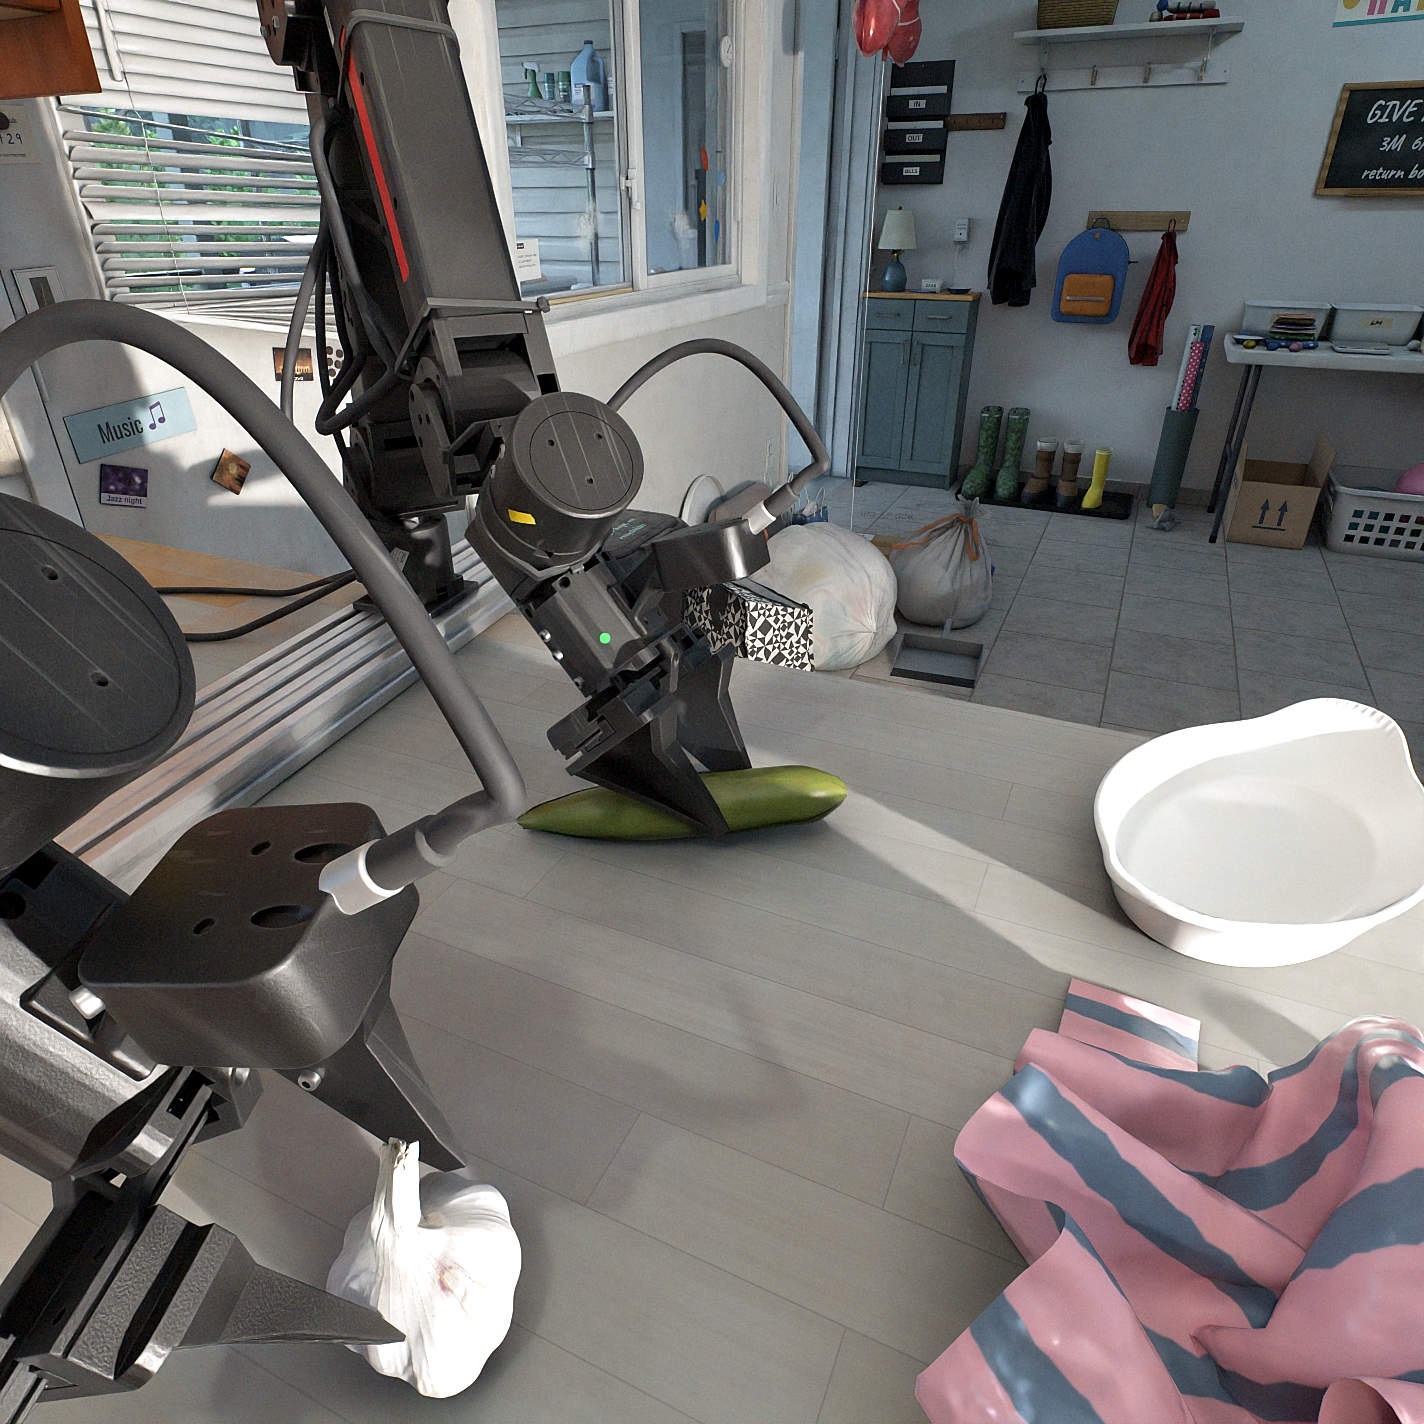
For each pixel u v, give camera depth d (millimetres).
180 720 184
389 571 153
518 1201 324
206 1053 173
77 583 180
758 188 3052
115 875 462
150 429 1344
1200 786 538
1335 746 535
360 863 169
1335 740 536
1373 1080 275
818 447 423
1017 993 408
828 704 643
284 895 175
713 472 3180
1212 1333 270
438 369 461
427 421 472
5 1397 183
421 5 462
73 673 169
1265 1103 319
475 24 1757
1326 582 3374
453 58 469
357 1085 276
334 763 578
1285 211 3652
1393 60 3344
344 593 829
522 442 404
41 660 165
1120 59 3664
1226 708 2542
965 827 517
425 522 701
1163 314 3883
